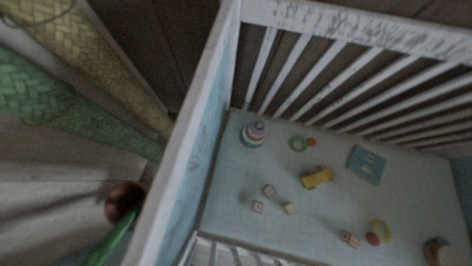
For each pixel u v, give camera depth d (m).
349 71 0.399
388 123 0.574
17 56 0.259
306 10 0.291
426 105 0.503
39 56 0.371
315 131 0.686
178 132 0.194
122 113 0.688
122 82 0.467
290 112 0.745
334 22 0.299
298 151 0.622
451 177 0.627
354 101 0.568
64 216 0.533
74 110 0.349
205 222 0.550
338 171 0.616
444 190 0.604
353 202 0.578
